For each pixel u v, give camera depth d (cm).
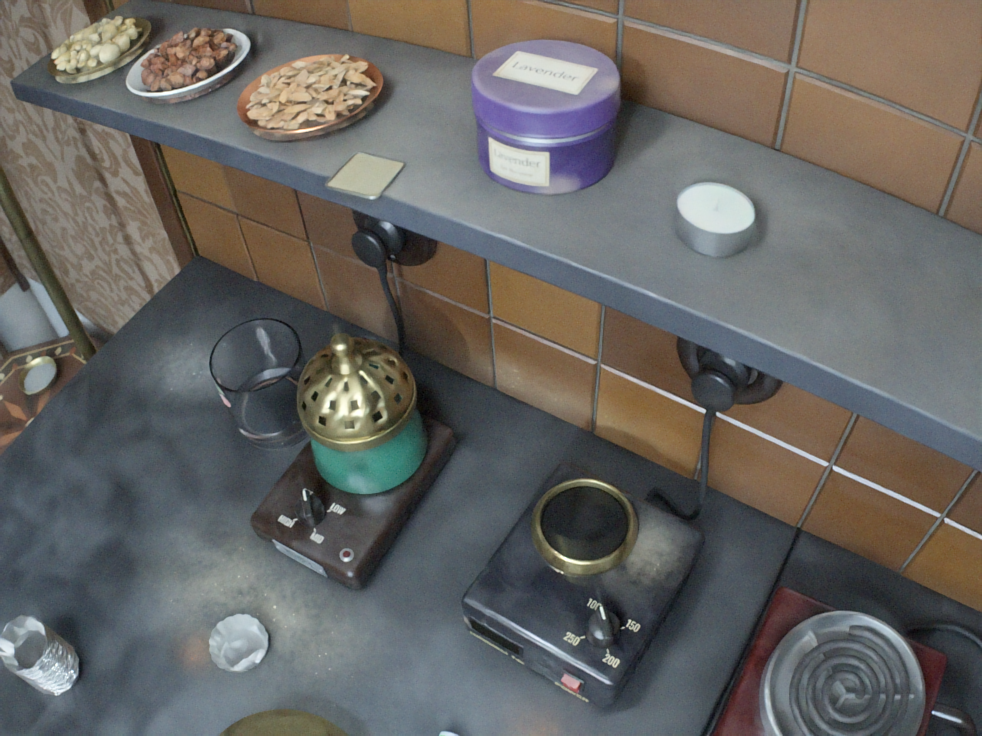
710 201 37.8
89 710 59.4
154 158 83.9
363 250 64.4
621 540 59.6
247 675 61.5
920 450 52.3
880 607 61.8
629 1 41.0
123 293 121.6
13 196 78.7
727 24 38.8
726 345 35.6
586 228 38.9
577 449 73.3
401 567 67.1
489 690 60.3
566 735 57.7
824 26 35.7
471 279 67.0
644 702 58.9
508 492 70.9
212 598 65.8
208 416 77.6
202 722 59.0
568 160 39.0
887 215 39.0
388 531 65.8
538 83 38.0
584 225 39.0
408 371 64.0
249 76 50.4
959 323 34.3
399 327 74.1
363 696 60.3
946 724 54.8
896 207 39.4
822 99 38.8
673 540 60.0
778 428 59.3
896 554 61.6
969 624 59.8
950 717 51.3
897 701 51.5
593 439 73.8
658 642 61.8
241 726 51.7
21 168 109.8
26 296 154.6
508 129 37.9
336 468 65.4
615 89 37.6
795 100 39.8
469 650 62.4
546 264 38.5
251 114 44.8
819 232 38.3
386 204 41.7
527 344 69.4
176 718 59.2
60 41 78.7
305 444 71.1
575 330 64.6
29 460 75.3
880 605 61.9
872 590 62.8
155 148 79.1
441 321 74.1
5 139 106.0
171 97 48.3
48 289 89.2
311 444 67.4
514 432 74.7
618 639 55.5
